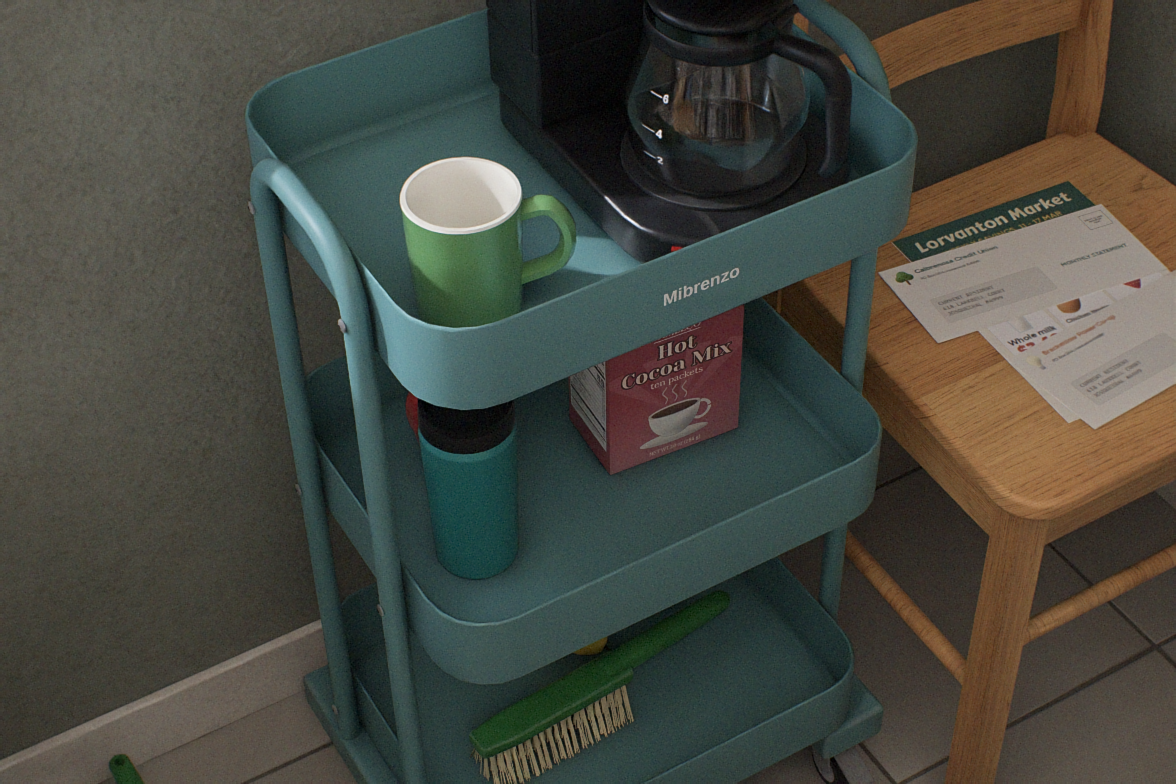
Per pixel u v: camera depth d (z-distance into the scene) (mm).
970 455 1629
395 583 1490
